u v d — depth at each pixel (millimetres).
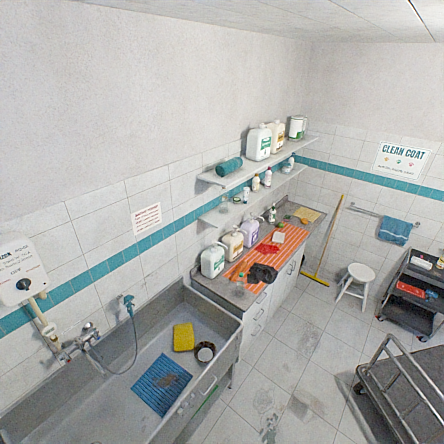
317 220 2936
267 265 2273
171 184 1593
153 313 1889
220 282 2089
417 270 2373
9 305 979
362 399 2199
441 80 2011
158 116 1351
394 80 2186
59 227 1131
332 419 2070
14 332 1134
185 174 1663
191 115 1535
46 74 911
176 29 1254
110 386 1715
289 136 2539
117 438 1485
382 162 2496
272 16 1062
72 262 1240
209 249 2069
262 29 1552
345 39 2004
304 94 2677
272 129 2078
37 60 878
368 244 2934
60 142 1024
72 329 1379
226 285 2063
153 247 1664
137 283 1662
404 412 1737
